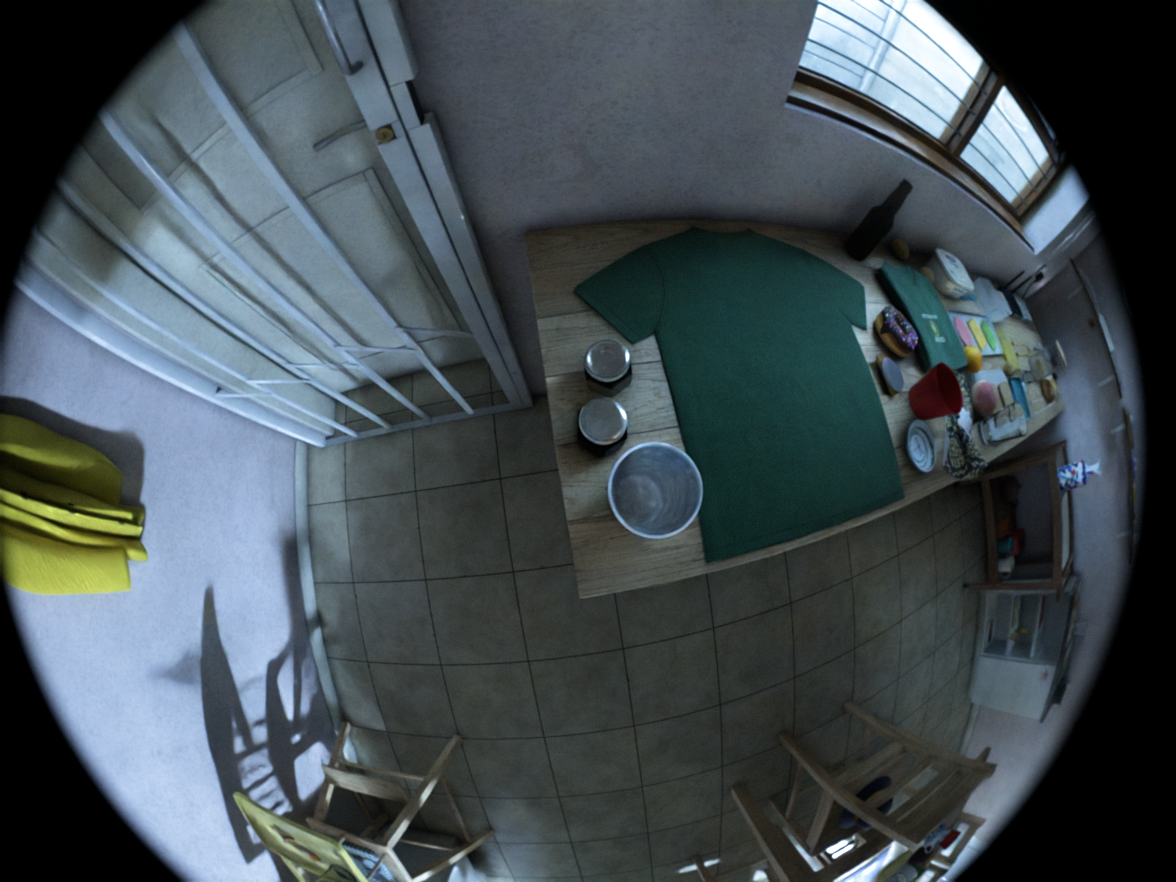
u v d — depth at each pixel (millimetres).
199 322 589
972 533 1057
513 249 593
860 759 714
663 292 503
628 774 960
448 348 1221
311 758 744
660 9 168
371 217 598
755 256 520
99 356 293
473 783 961
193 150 210
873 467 427
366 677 1076
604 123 353
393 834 517
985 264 485
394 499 1239
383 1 100
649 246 526
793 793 722
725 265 514
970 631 916
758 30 168
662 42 219
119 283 265
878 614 1037
